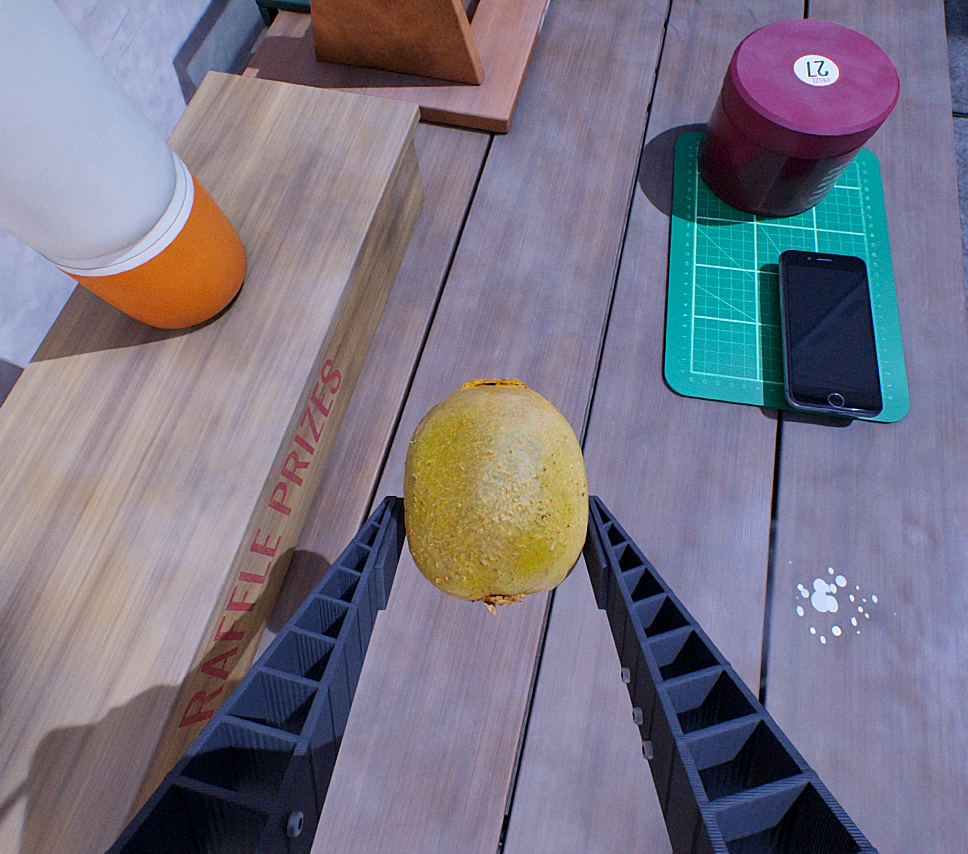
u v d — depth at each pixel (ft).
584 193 1.611
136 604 0.909
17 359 1.570
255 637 1.119
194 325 1.104
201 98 1.343
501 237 1.562
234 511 0.961
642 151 1.668
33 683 0.870
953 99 4.950
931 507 1.245
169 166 0.865
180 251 0.920
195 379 1.059
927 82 1.732
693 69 1.786
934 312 1.429
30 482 0.993
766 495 1.267
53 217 0.756
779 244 1.510
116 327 1.108
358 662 0.351
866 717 1.097
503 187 1.629
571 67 1.807
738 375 1.369
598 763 1.083
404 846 1.044
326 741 0.284
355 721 1.124
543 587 0.430
